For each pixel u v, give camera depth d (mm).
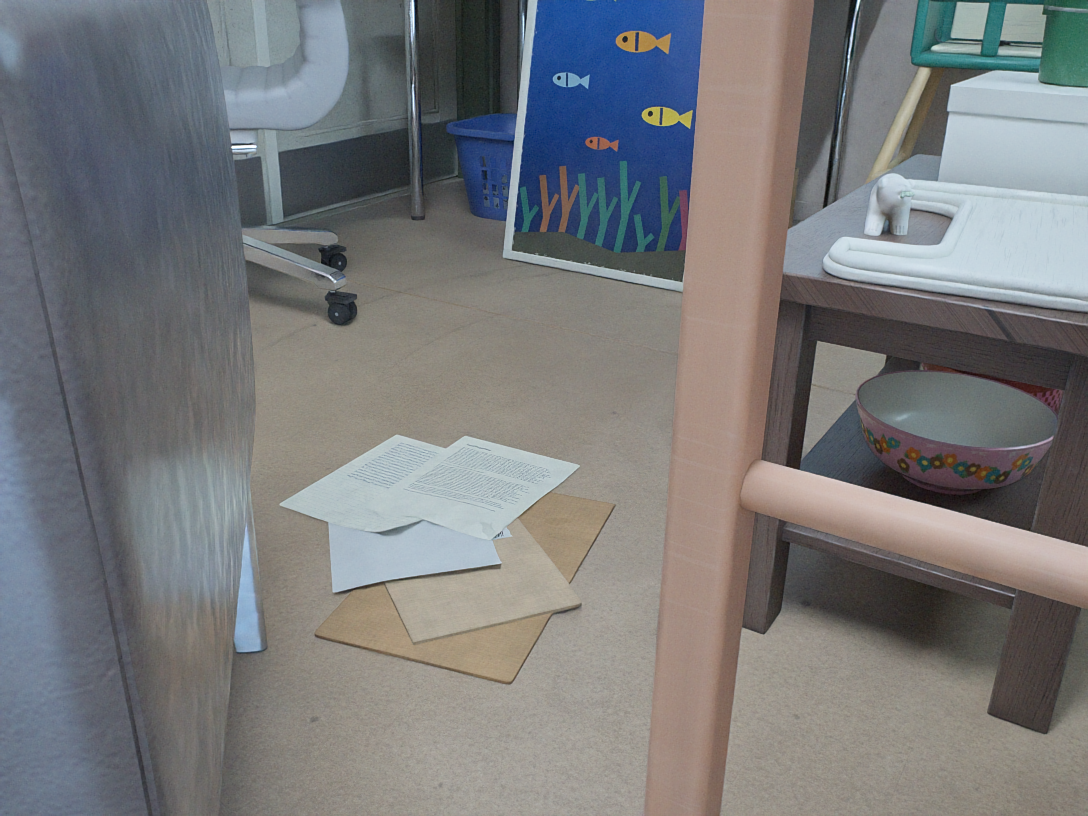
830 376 1971
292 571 1319
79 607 354
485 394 1861
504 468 1589
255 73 2198
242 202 2837
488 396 1853
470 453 1636
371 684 1117
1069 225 1178
